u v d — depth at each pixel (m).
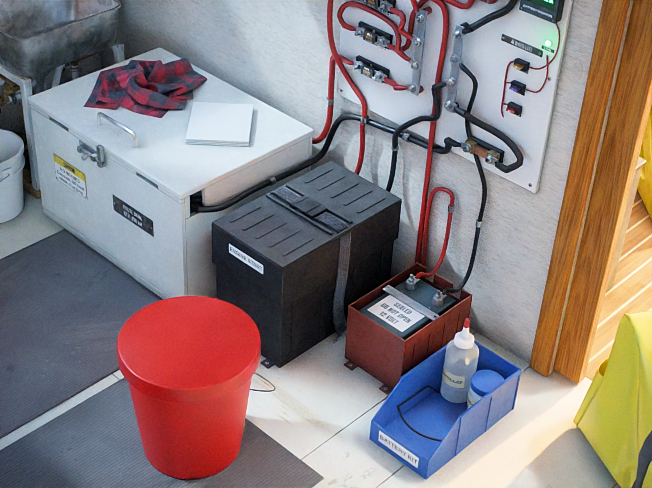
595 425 2.400
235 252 2.532
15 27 3.084
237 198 2.652
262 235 2.515
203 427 2.219
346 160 2.830
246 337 2.252
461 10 2.363
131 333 2.246
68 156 2.833
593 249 2.410
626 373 2.345
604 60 2.167
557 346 2.592
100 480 2.314
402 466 2.388
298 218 2.577
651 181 3.162
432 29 2.440
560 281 2.474
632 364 2.337
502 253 2.581
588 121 2.250
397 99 2.600
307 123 2.878
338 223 2.558
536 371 2.643
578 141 2.287
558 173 2.373
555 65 2.252
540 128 2.342
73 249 2.932
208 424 2.218
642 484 2.227
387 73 2.577
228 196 2.668
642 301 2.873
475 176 2.543
